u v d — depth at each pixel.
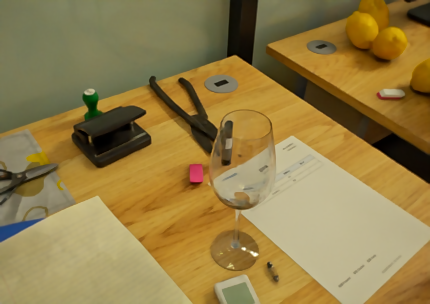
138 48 0.960
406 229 0.663
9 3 0.754
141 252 0.620
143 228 0.654
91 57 0.904
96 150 0.764
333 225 0.666
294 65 1.060
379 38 1.021
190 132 0.834
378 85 0.980
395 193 0.722
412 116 0.891
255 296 0.554
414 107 0.916
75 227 0.615
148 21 0.937
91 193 0.707
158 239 0.639
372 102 0.927
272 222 0.668
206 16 1.023
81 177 0.734
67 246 0.601
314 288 0.583
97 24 0.872
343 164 0.774
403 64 1.056
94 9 0.851
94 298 0.563
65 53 0.865
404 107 0.915
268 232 0.653
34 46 0.821
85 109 0.884
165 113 0.880
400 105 0.921
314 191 0.720
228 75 0.998
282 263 0.612
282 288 0.582
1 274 0.567
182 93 0.937
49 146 0.794
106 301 0.561
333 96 1.047
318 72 1.018
